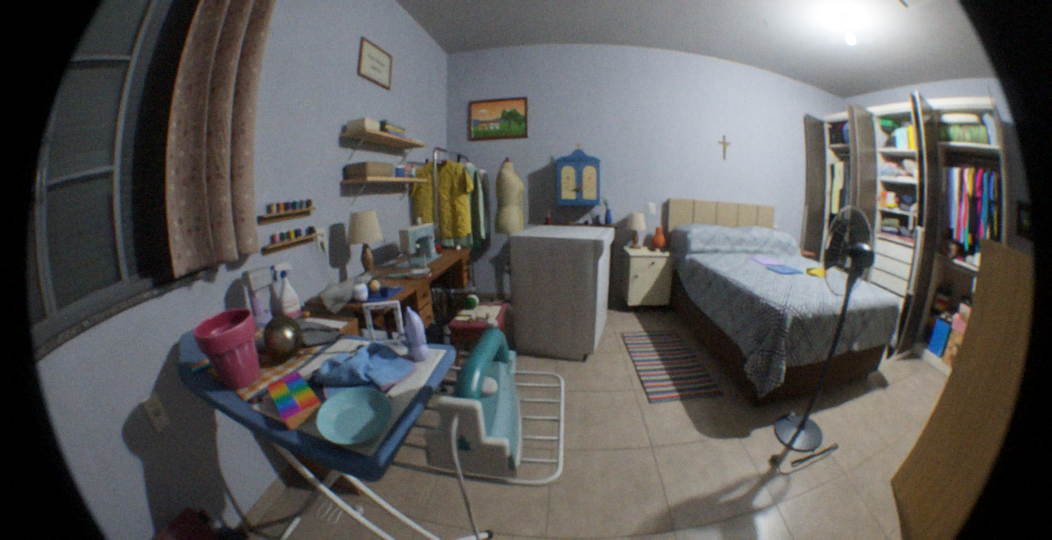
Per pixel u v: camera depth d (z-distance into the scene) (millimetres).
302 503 815
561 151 2997
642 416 1502
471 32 2381
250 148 742
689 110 2735
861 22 818
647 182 2981
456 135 3052
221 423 645
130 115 268
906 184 1417
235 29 494
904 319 1256
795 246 2379
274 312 1031
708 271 2060
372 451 321
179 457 396
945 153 743
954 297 840
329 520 780
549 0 1873
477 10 1987
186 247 547
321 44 1091
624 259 3099
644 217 3071
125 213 343
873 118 1566
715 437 1243
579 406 1635
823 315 1152
